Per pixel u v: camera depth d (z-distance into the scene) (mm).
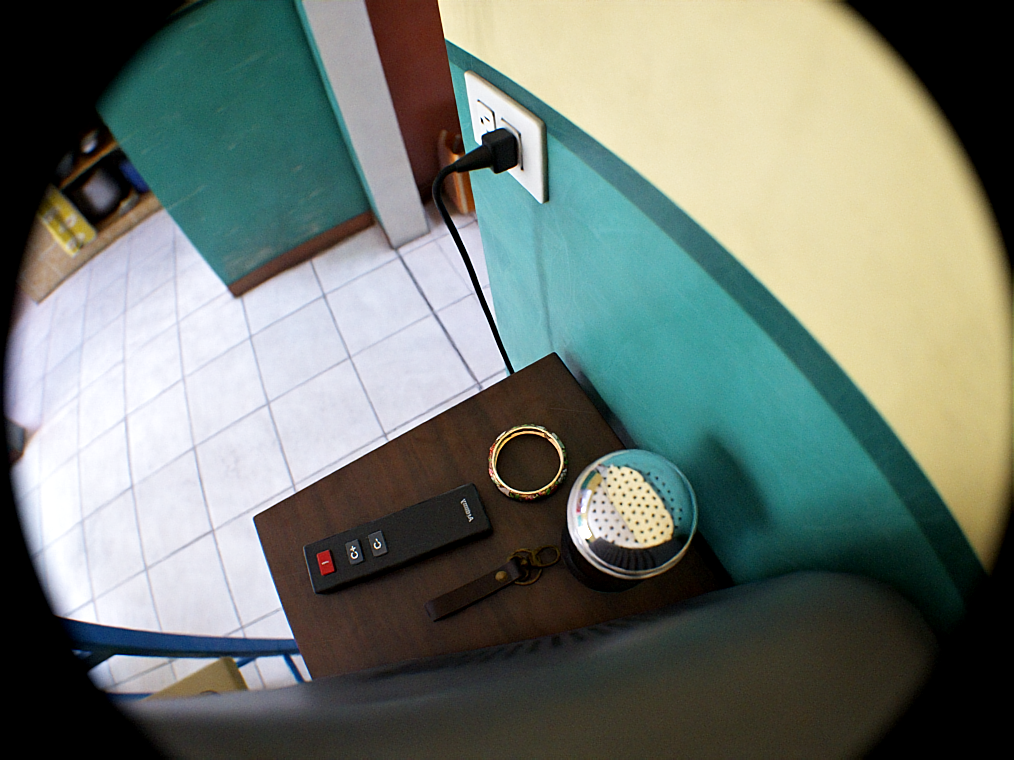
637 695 97
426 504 384
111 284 1815
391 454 428
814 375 177
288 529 400
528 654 163
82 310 1764
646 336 304
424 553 365
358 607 365
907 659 108
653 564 244
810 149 125
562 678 104
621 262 284
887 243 116
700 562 361
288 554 389
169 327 1614
